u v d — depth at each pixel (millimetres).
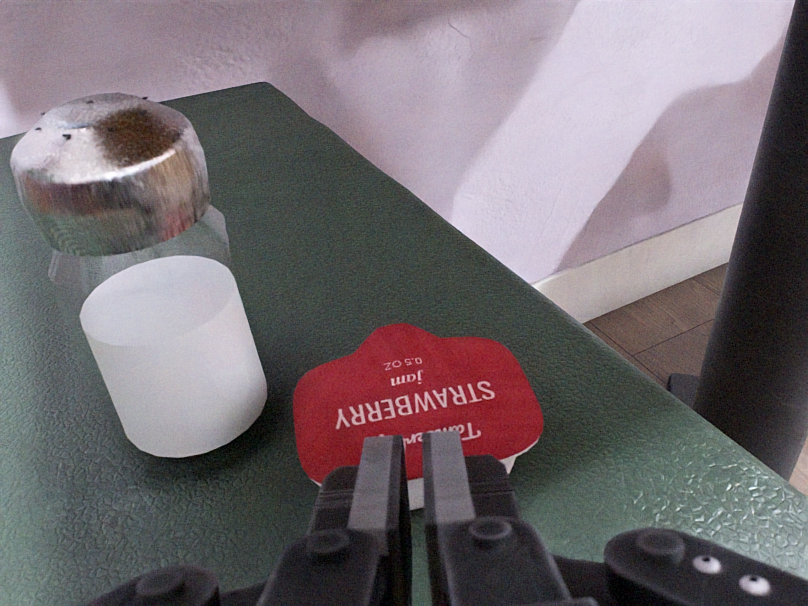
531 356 191
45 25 469
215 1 510
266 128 331
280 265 237
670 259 933
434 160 676
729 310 430
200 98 364
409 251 238
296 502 155
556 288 852
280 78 563
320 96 587
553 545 143
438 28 606
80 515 157
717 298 939
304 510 153
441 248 239
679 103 796
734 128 865
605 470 158
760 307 407
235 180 289
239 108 350
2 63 468
